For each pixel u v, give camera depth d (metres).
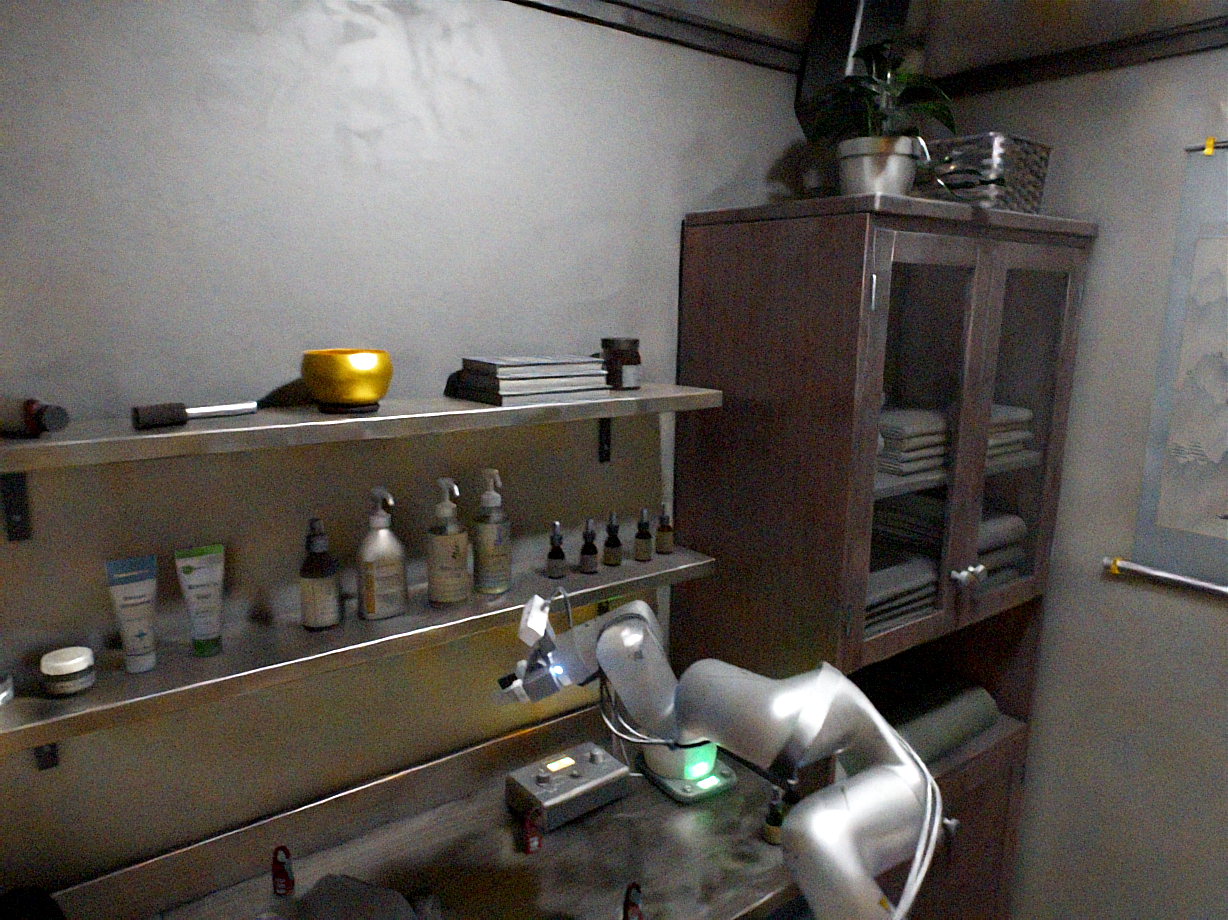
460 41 1.316
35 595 1.093
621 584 1.454
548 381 1.322
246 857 1.304
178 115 1.102
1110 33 1.691
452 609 1.313
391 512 1.376
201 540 1.205
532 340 1.485
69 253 1.055
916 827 0.778
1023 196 1.716
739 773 1.624
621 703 1.737
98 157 1.057
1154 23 1.629
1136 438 1.735
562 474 1.572
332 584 1.211
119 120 1.064
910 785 0.800
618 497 1.664
